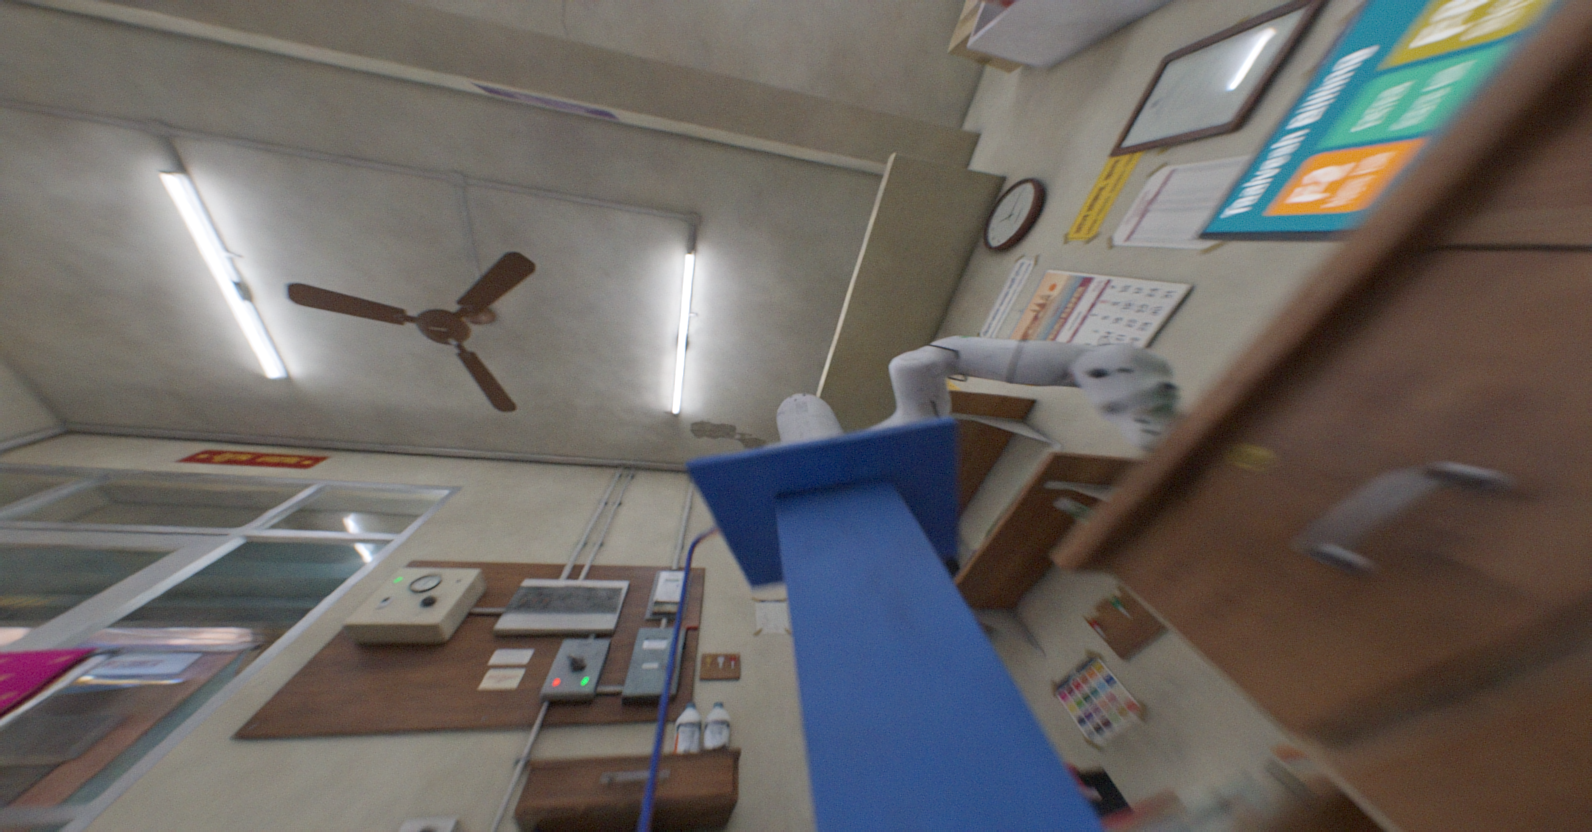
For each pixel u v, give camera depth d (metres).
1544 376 0.242
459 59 1.555
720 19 1.733
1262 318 0.774
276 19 1.454
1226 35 0.893
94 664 1.251
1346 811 0.378
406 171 1.920
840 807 0.167
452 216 2.049
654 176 2.031
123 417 2.483
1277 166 0.572
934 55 1.865
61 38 1.594
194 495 2.849
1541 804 0.225
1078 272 1.207
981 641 0.221
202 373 2.377
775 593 2.171
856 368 2.046
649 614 1.911
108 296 2.110
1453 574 0.262
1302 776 0.497
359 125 1.820
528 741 1.387
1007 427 1.265
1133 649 0.895
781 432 0.548
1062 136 1.353
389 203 1.994
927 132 1.826
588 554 2.223
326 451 2.693
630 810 1.105
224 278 2.056
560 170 1.982
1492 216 0.266
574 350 2.504
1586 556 0.223
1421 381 0.284
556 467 2.917
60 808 1.120
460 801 1.249
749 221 2.186
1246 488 0.368
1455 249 0.289
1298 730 0.316
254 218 1.978
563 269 2.236
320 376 2.451
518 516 2.409
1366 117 0.495
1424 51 0.459
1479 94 0.259
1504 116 0.250
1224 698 0.746
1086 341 1.134
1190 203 0.928
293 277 2.138
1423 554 0.273
